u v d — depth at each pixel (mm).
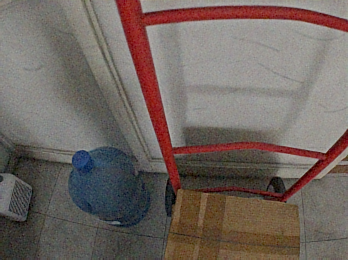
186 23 440
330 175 972
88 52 501
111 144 960
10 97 741
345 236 788
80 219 999
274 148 417
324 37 400
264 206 504
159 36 477
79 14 410
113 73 575
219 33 450
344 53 418
